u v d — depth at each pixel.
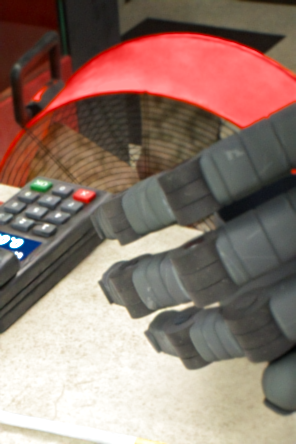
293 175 0.741
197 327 0.401
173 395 0.735
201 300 0.382
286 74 1.872
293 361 0.389
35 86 2.420
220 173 0.368
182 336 0.406
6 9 2.538
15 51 2.594
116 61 1.907
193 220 0.374
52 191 0.901
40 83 2.432
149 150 1.927
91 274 0.866
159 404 0.729
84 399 0.744
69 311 0.829
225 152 0.367
